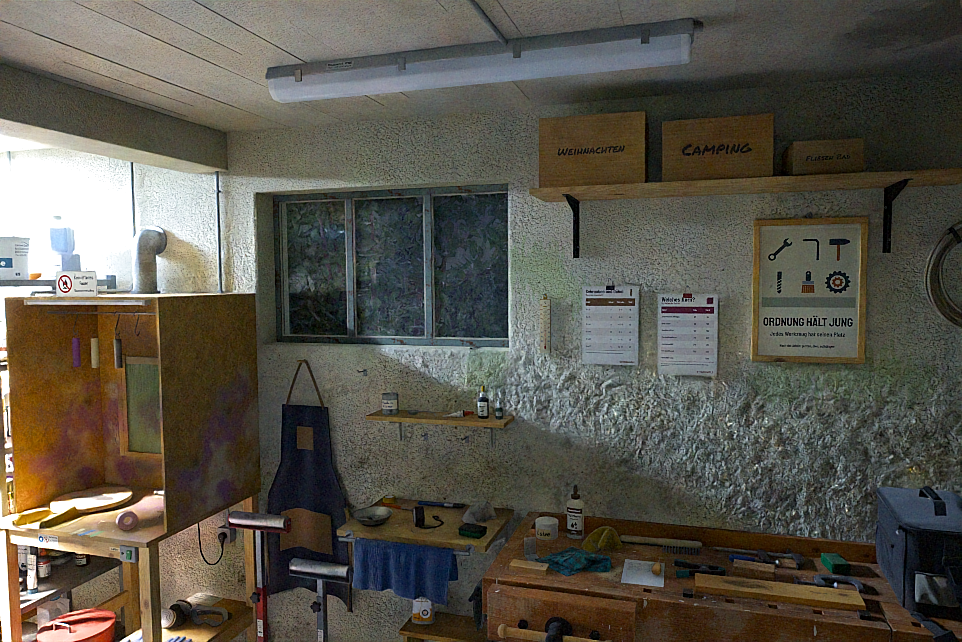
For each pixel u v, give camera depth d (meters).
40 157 3.360
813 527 2.407
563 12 1.692
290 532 3.016
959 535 1.800
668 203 2.487
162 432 2.513
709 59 2.068
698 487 2.519
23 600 2.880
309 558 2.989
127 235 3.231
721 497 2.494
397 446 2.876
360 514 2.617
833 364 2.357
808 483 2.405
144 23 1.743
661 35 1.748
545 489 2.694
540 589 2.061
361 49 1.953
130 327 3.067
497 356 2.719
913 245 2.263
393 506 2.755
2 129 2.183
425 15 1.704
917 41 1.923
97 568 3.196
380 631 2.955
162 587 3.299
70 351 2.986
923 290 2.261
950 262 2.235
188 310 2.631
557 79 2.262
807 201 2.349
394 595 2.924
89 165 3.270
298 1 1.612
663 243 2.501
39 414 2.848
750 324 2.429
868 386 2.328
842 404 2.358
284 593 3.091
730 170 2.176
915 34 1.867
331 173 2.889
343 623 3.007
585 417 2.629
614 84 2.325
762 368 2.427
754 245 2.390
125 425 3.067
